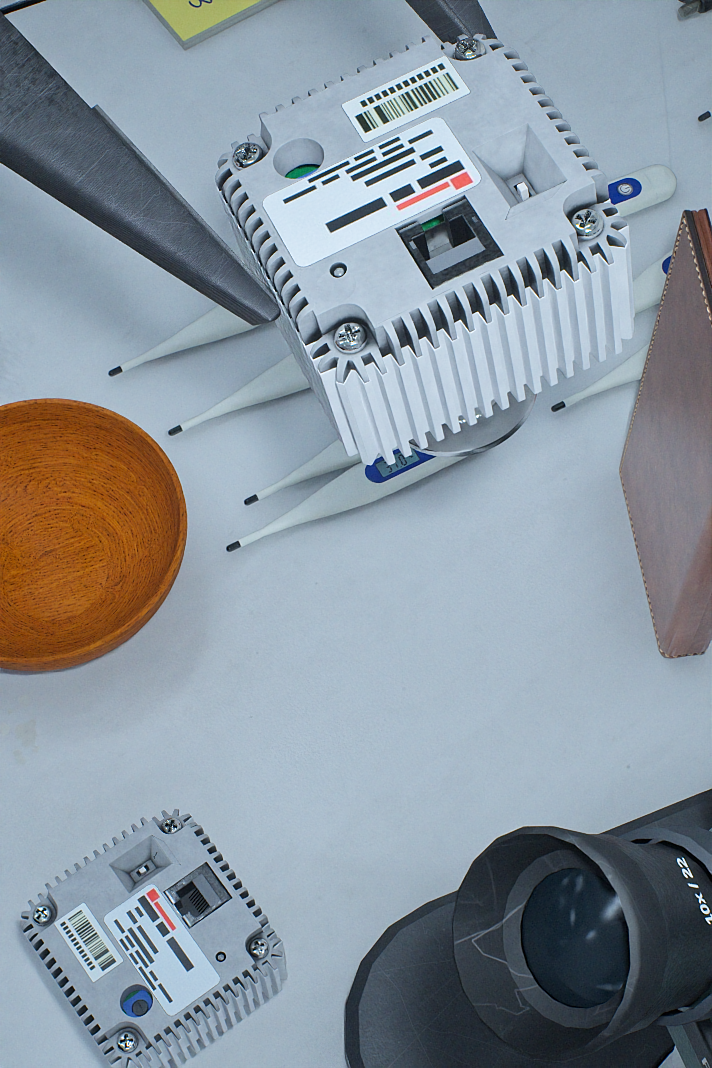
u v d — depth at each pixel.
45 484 0.775
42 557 0.770
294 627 0.762
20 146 0.360
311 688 0.750
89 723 0.744
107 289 0.841
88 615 0.755
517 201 0.379
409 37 0.909
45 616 0.757
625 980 0.330
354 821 0.724
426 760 0.735
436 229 0.376
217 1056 0.683
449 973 0.664
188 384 0.817
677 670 0.752
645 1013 0.327
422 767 0.734
